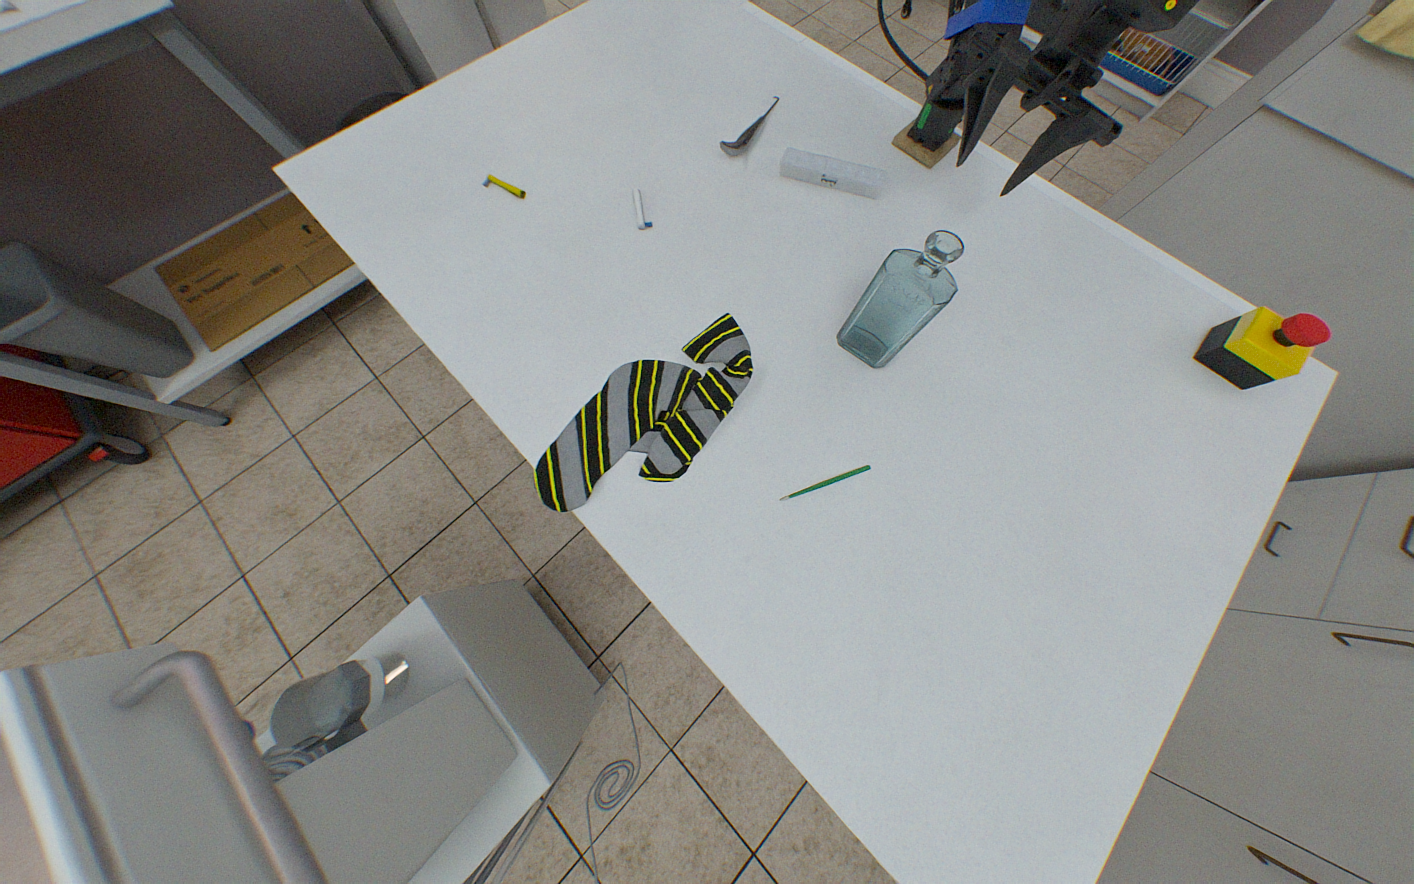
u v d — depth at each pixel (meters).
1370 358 0.987
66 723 0.296
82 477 1.262
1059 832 0.360
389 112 0.649
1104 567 0.436
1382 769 0.709
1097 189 1.754
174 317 1.233
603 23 0.736
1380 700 0.767
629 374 0.500
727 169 0.621
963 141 0.392
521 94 0.669
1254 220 0.972
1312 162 0.859
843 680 0.396
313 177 0.600
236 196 1.360
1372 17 0.704
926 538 0.443
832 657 0.403
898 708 0.389
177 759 0.327
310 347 1.428
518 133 0.638
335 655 1.115
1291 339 0.457
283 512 1.239
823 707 0.388
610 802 1.014
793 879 0.976
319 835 0.371
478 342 0.513
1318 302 0.986
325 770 0.413
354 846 0.385
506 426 0.477
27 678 0.297
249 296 1.254
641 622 1.156
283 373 1.393
